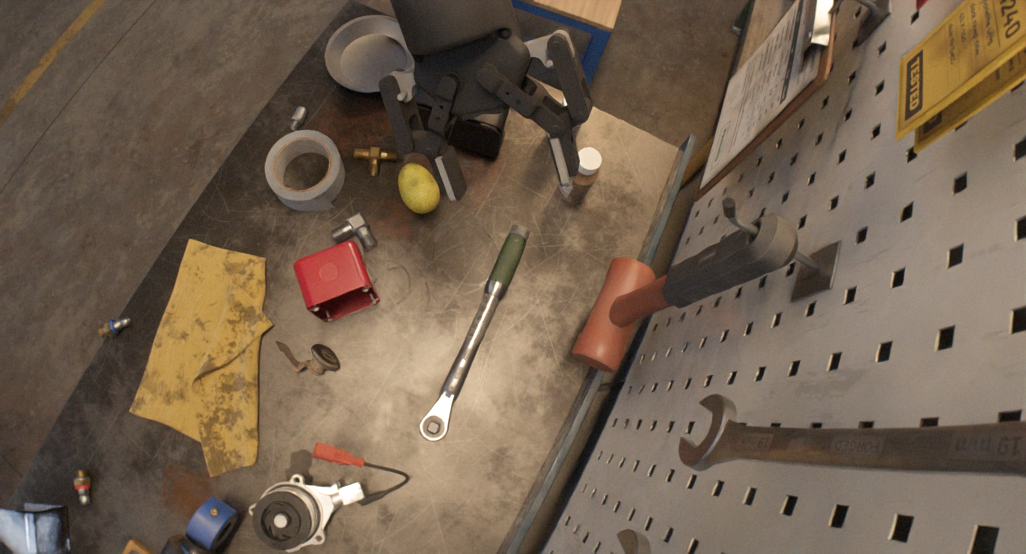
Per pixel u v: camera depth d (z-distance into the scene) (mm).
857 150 304
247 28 2039
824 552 166
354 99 862
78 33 2050
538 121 357
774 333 311
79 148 1824
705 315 446
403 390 684
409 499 626
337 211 785
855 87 339
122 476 621
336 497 589
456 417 670
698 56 2001
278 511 549
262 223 776
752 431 204
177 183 1770
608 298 549
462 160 820
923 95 188
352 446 653
